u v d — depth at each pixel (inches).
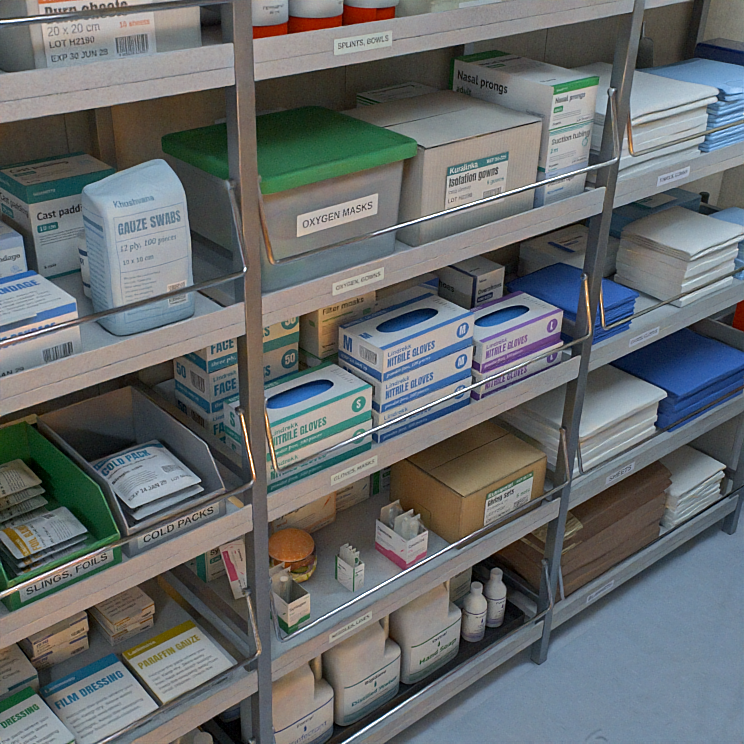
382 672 93.96
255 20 58.40
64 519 66.85
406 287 89.04
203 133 70.12
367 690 93.51
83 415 74.77
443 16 64.57
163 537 68.21
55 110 50.81
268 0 58.08
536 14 69.85
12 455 72.32
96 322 62.95
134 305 56.91
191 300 63.15
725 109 93.03
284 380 76.79
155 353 60.30
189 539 68.03
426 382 80.31
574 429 94.11
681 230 102.67
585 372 91.49
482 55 83.82
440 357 80.42
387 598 85.49
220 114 77.92
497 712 102.41
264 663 78.15
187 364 76.49
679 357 113.78
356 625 84.06
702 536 127.06
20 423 71.73
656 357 113.71
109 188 58.83
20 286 58.60
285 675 86.39
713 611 115.77
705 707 103.93
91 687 76.34
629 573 113.59
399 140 70.10
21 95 49.48
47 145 70.20
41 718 72.10
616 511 109.74
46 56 50.92
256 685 78.69
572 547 105.97
